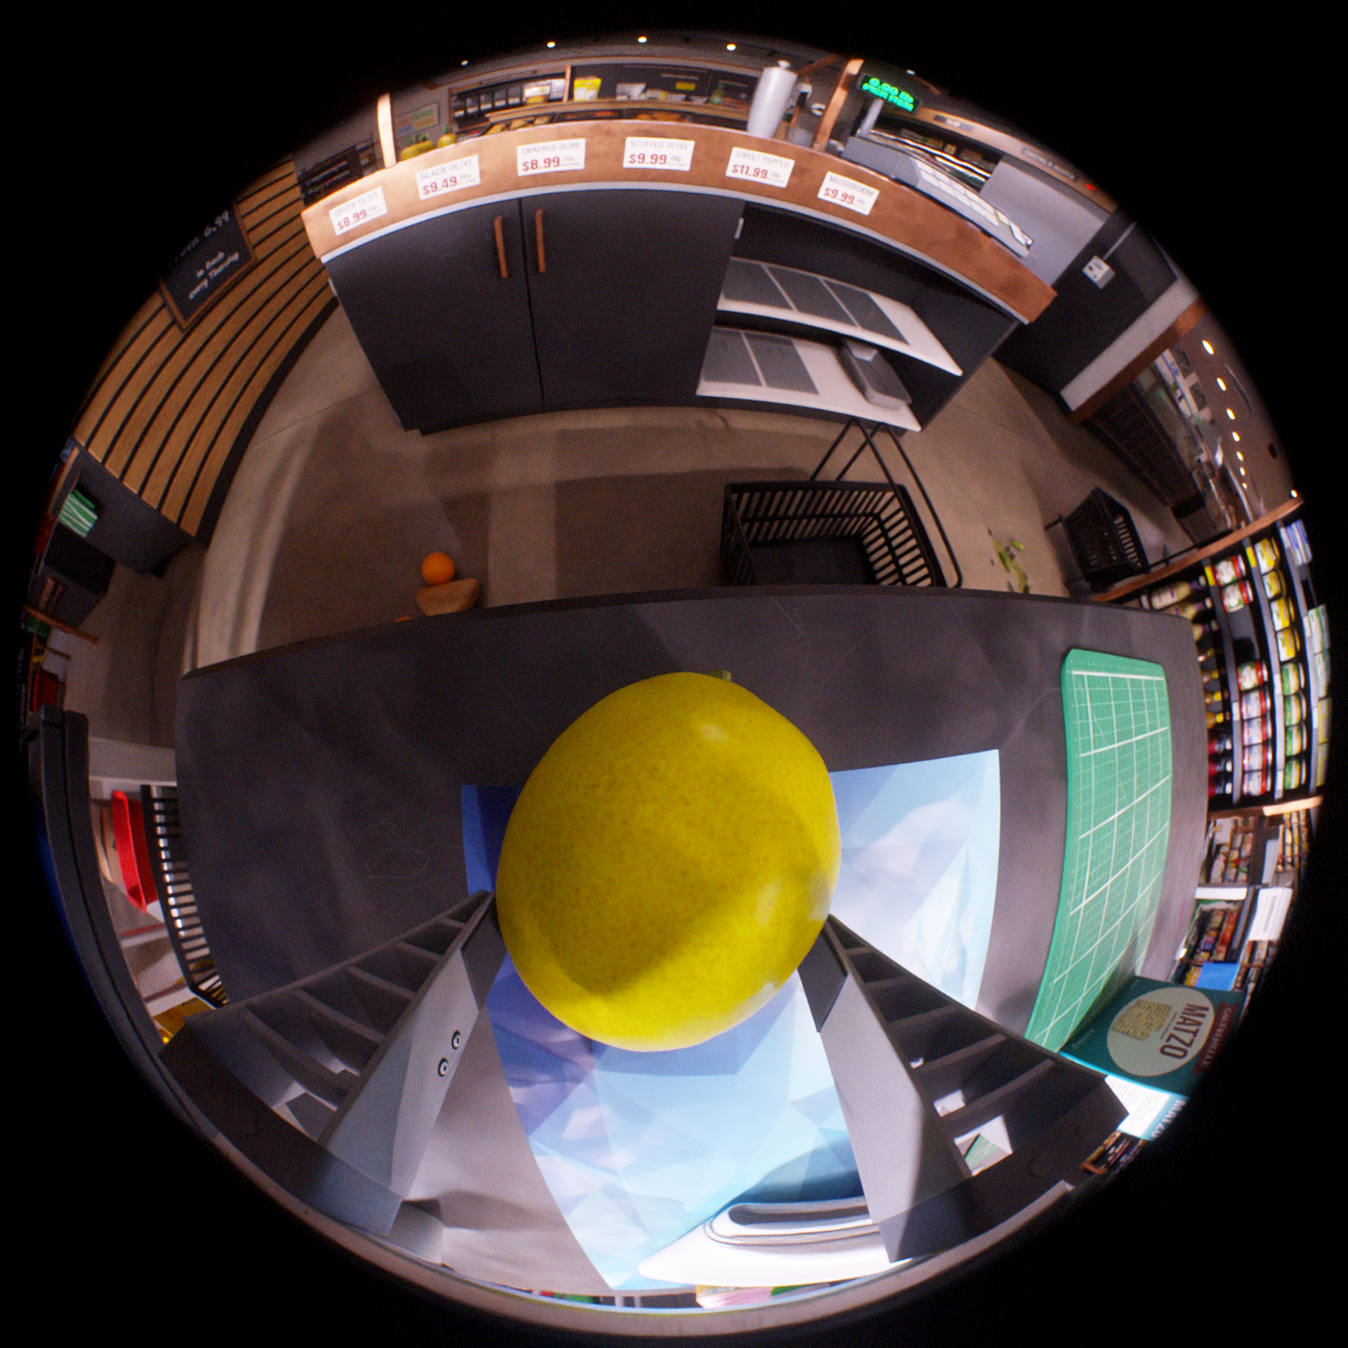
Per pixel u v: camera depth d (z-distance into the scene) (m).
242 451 0.810
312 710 0.115
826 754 0.138
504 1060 0.102
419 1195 0.061
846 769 0.138
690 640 0.138
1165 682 0.200
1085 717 0.161
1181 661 0.229
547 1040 0.106
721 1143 0.102
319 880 0.104
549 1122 0.096
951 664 0.152
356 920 0.104
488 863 0.117
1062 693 0.163
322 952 0.098
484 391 0.774
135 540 0.413
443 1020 0.050
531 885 0.063
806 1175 0.098
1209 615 0.556
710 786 0.063
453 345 0.604
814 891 0.065
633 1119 0.102
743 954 0.056
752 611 0.143
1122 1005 0.116
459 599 0.781
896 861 0.134
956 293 0.613
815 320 0.687
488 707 0.126
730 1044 0.114
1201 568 0.508
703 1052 0.112
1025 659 0.162
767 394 0.953
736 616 0.142
